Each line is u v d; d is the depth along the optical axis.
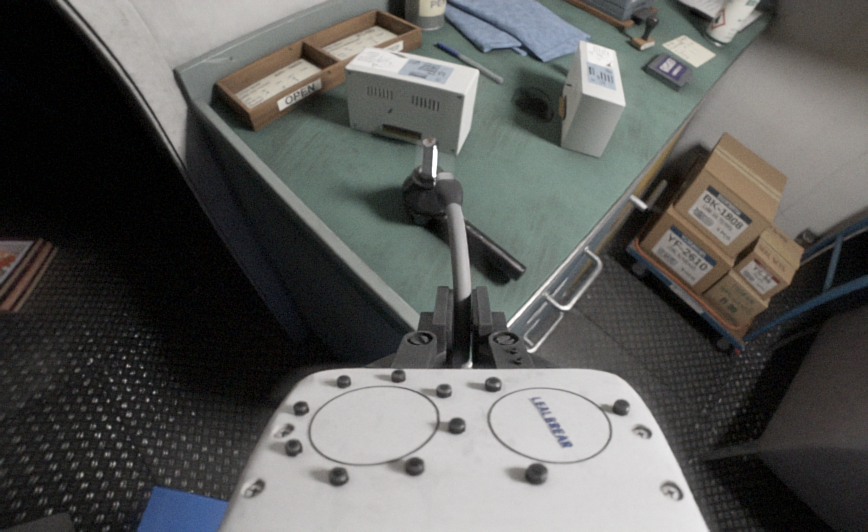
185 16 0.408
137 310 1.259
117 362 1.157
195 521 0.305
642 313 1.440
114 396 1.101
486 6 0.638
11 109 1.724
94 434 1.038
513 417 0.086
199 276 1.355
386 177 0.446
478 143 0.486
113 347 1.180
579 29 0.692
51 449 1.009
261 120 0.466
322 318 0.815
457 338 0.180
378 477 0.069
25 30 2.070
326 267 0.457
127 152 1.643
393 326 0.381
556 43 0.611
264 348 1.254
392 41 0.541
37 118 1.715
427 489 0.066
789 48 0.957
